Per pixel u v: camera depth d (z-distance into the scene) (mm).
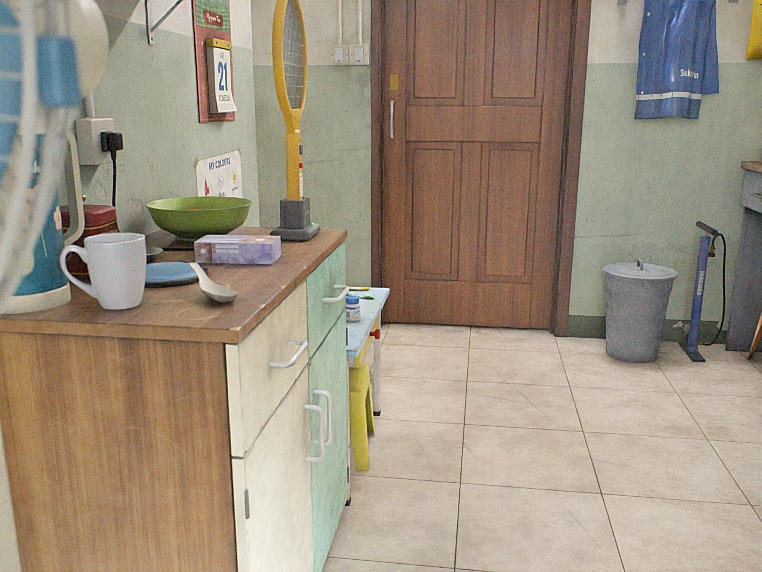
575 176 3183
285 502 1248
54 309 1041
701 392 2739
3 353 1019
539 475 2125
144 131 1608
